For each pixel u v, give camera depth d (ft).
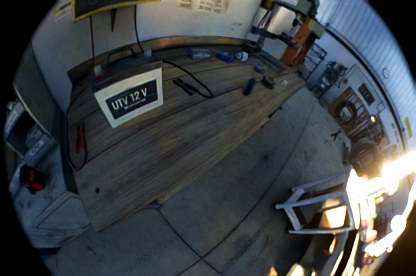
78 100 0.946
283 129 6.203
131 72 0.691
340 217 2.738
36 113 0.383
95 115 0.941
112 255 1.814
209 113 1.309
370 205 1.448
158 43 1.725
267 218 3.624
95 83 0.536
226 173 4.160
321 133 7.593
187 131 1.129
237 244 2.996
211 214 3.359
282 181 4.533
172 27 1.731
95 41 0.949
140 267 1.931
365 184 1.322
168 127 1.100
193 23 1.901
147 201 0.780
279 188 4.338
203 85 1.514
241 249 2.921
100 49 1.132
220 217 3.367
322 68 10.658
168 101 1.261
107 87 0.631
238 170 4.326
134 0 0.511
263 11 2.360
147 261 2.121
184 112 1.234
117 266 1.658
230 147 3.850
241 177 4.215
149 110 1.143
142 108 1.047
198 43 2.288
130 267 1.814
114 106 0.789
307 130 7.016
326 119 9.535
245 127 1.339
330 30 6.497
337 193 1.720
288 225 3.594
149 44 1.624
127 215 0.698
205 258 2.594
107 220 0.578
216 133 1.199
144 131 1.017
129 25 1.169
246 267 2.579
